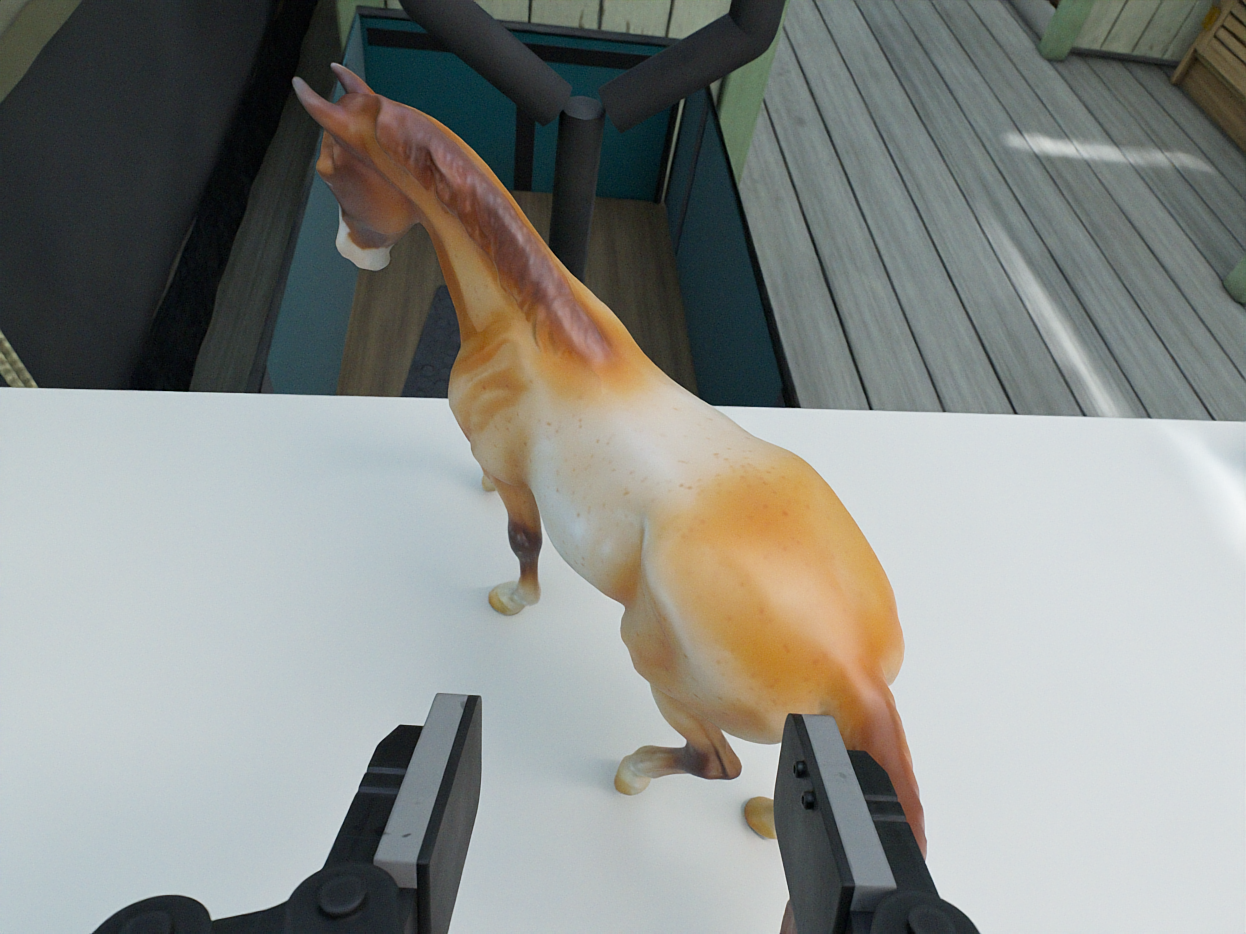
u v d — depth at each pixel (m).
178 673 0.253
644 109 0.353
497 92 1.241
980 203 2.015
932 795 0.263
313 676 0.258
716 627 0.155
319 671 0.260
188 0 1.360
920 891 0.104
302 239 0.852
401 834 0.102
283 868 0.224
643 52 1.211
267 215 1.612
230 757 0.240
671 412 0.181
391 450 0.316
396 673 0.263
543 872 0.233
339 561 0.284
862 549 0.169
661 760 0.223
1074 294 1.846
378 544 0.291
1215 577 0.336
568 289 0.185
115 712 0.243
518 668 0.270
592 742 0.258
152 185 1.232
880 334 1.651
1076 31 2.552
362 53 1.174
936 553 0.323
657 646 0.172
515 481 0.216
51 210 0.950
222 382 1.341
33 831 0.221
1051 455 0.366
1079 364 1.685
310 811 0.234
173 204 1.315
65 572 0.267
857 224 1.881
